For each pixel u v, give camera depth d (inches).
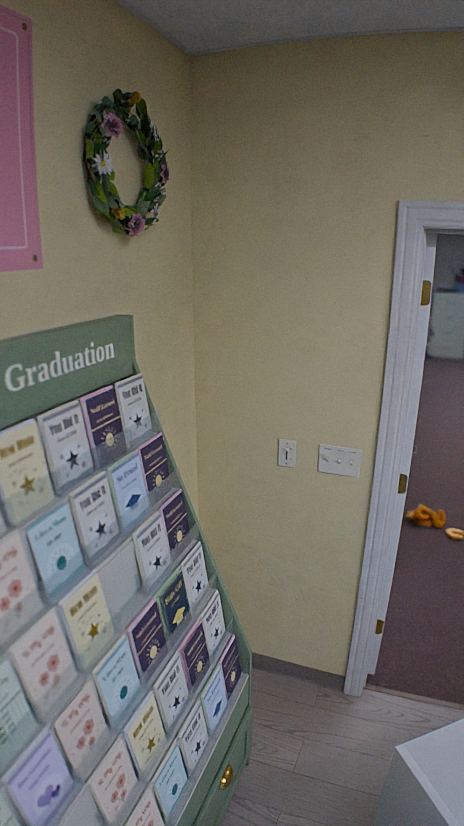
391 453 68.46
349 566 77.74
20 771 30.63
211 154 64.04
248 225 65.65
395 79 52.92
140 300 58.88
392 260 60.52
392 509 73.86
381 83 53.64
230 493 81.36
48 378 42.07
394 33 50.96
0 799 28.80
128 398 51.80
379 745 75.48
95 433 46.27
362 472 71.64
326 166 59.44
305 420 72.22
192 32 52.96
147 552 49.86
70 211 44.65
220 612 61.39
